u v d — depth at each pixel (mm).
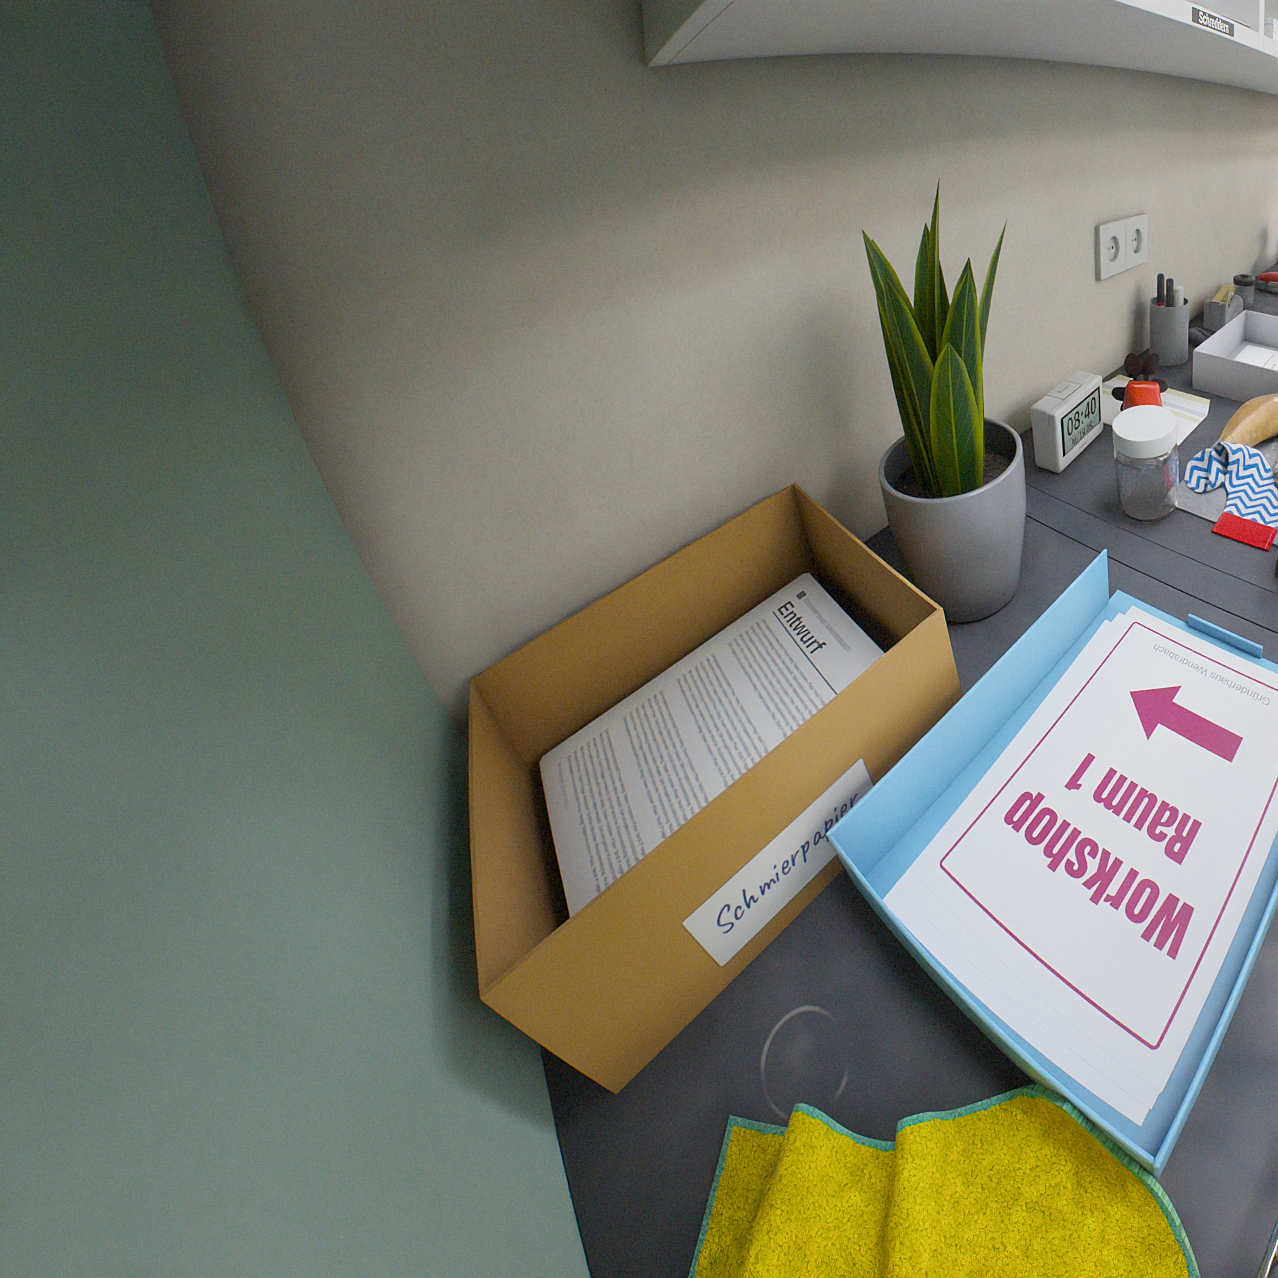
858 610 480
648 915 181
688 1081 168
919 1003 242
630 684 347
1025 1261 139
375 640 166
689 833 207
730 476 462
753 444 482
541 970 128
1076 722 427
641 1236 105
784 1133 163
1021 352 834
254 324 115
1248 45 624
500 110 236
